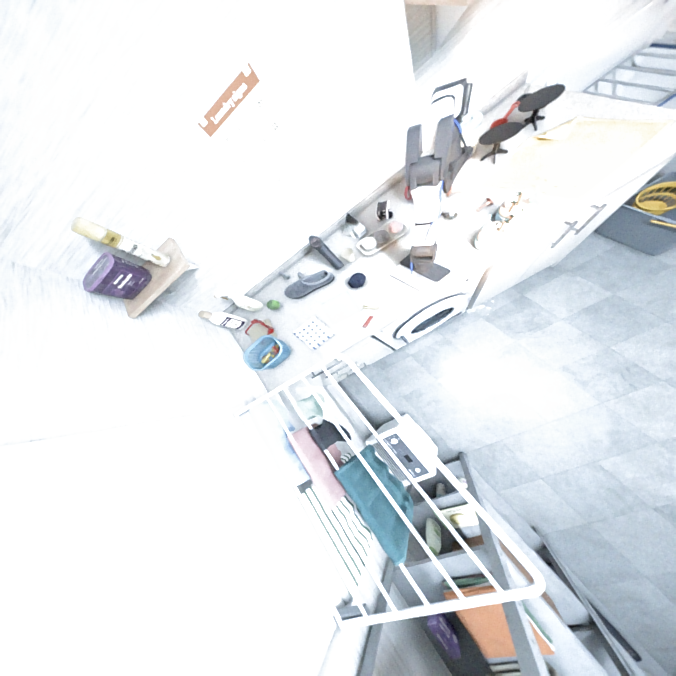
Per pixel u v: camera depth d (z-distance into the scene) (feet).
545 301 4.612
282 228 3.150
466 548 1.493
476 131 2.556
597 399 4.029
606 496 3.768
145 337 2.629
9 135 1.559
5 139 1.566
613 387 3.973
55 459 1.395
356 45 1.894
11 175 1.716
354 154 2.680
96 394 1.824
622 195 2.673
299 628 1.609
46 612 1.020
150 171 2.035
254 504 2.052
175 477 1.775
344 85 2.088
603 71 3.105
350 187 3.043
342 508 2.271
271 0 1.534
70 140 1.690
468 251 2.660
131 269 2.392
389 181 3.169
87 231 1.904
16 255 2.152
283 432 2.465
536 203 2.183
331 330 3.224
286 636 1.528
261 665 1.352
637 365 3.902
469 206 2.754
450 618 2.159
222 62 1.674
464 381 4.949
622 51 2.962
